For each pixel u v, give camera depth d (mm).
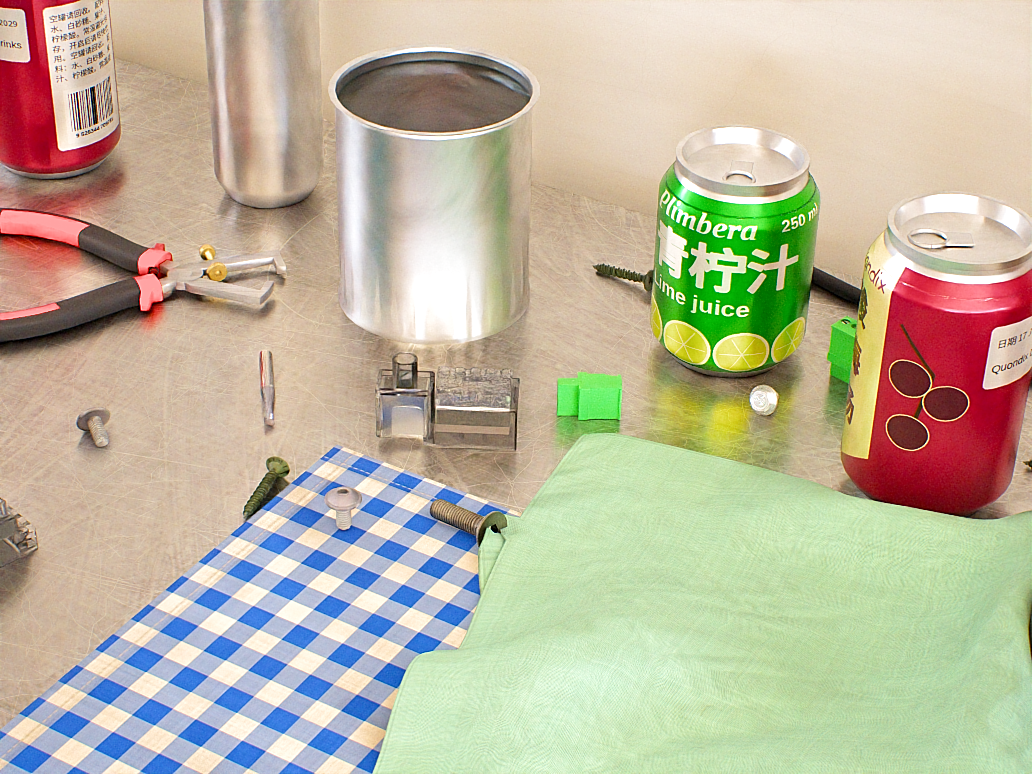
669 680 669
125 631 731
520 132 863
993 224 766
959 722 625
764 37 978
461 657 685
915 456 770
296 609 743
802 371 883
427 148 844
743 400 863
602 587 724
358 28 1102
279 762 678
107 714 695
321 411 850
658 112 1029
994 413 761
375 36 1099
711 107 1011
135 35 1190
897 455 774
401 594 751
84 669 714
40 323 888
